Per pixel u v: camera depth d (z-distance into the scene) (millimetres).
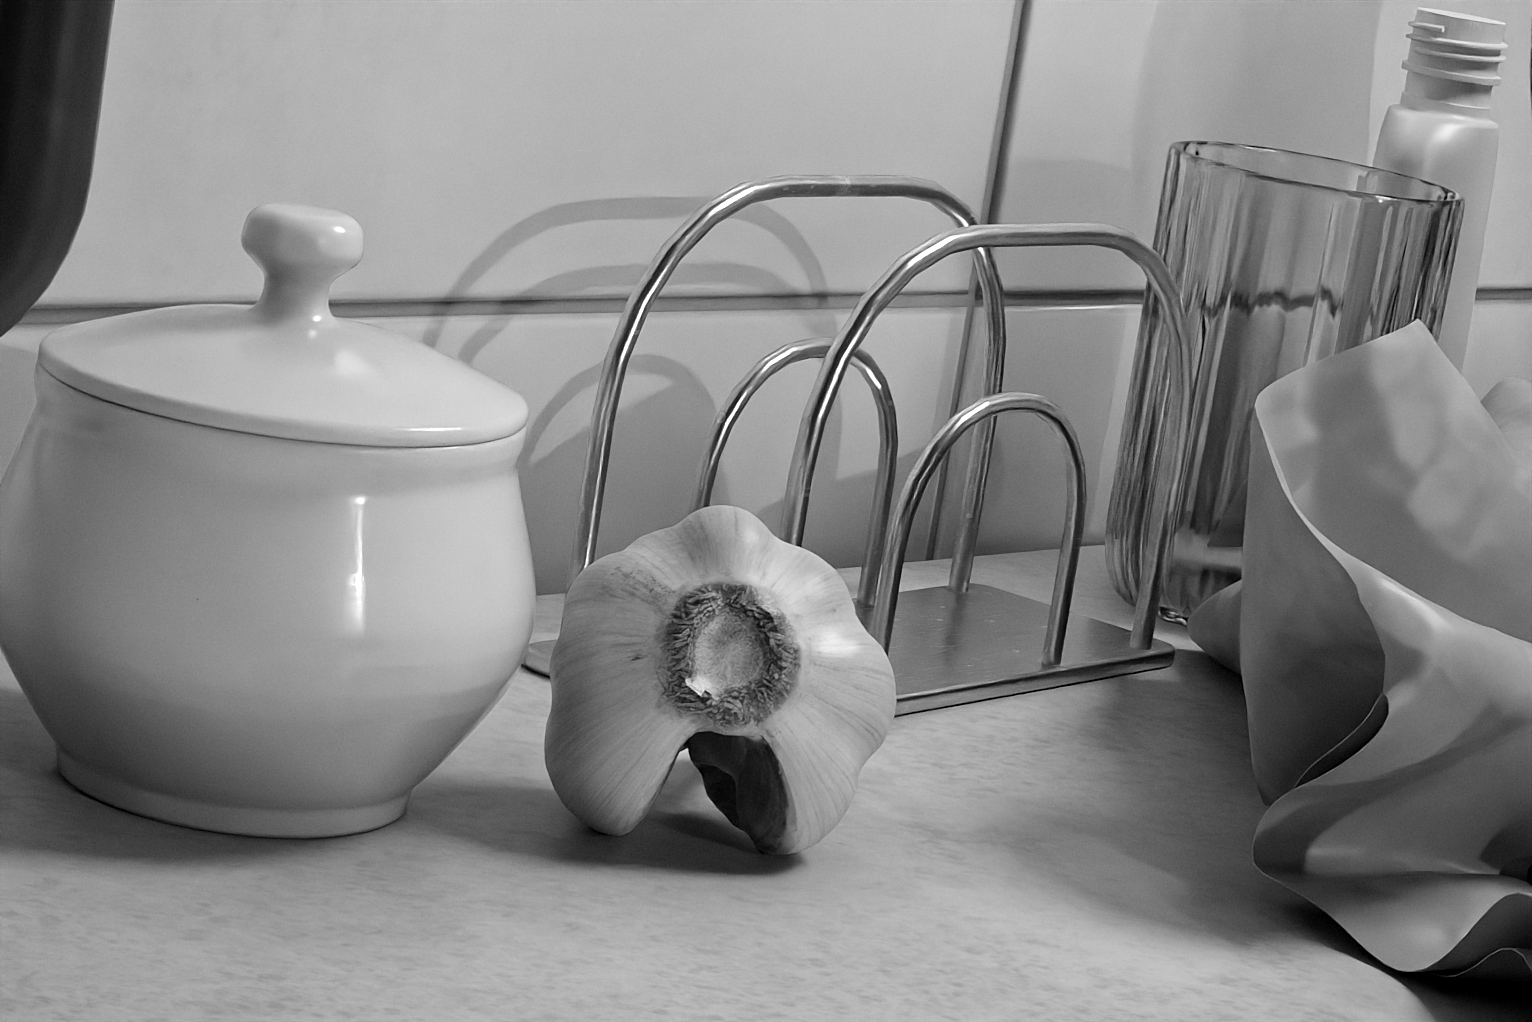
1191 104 949
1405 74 1014
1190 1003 611
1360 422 707
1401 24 1007
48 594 604
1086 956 626
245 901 588
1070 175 921
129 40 709
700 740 654
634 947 596
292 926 580
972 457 848
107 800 622
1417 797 679
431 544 608
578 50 794
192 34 720
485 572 617
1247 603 689
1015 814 701
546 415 813
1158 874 678
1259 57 965
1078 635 829
